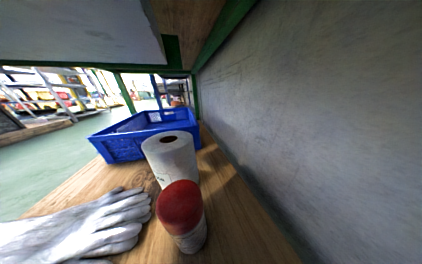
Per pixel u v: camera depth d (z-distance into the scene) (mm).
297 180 194
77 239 194
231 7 190
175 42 271
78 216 229
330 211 153
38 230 202
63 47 163
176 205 129
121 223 219
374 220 115
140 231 215
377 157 106
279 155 223
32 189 521
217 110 570
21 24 109
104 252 181
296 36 156
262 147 271
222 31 255
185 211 123
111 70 662
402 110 90
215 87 537
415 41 81
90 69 3049
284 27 169
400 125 92
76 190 313
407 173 93
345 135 125
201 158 445
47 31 122
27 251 177
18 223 211
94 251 183
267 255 179
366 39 101
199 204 132
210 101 675
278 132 216
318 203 166
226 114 461
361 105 110
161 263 174
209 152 487
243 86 304
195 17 247
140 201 260
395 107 93
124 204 250
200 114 1167
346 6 108
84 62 246
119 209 243
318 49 135
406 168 93
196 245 170
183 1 202
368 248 123
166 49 273
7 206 443
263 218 230
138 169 392
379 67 97
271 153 245
